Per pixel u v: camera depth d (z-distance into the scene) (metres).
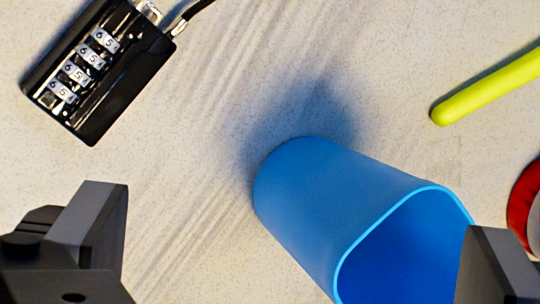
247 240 0.571
